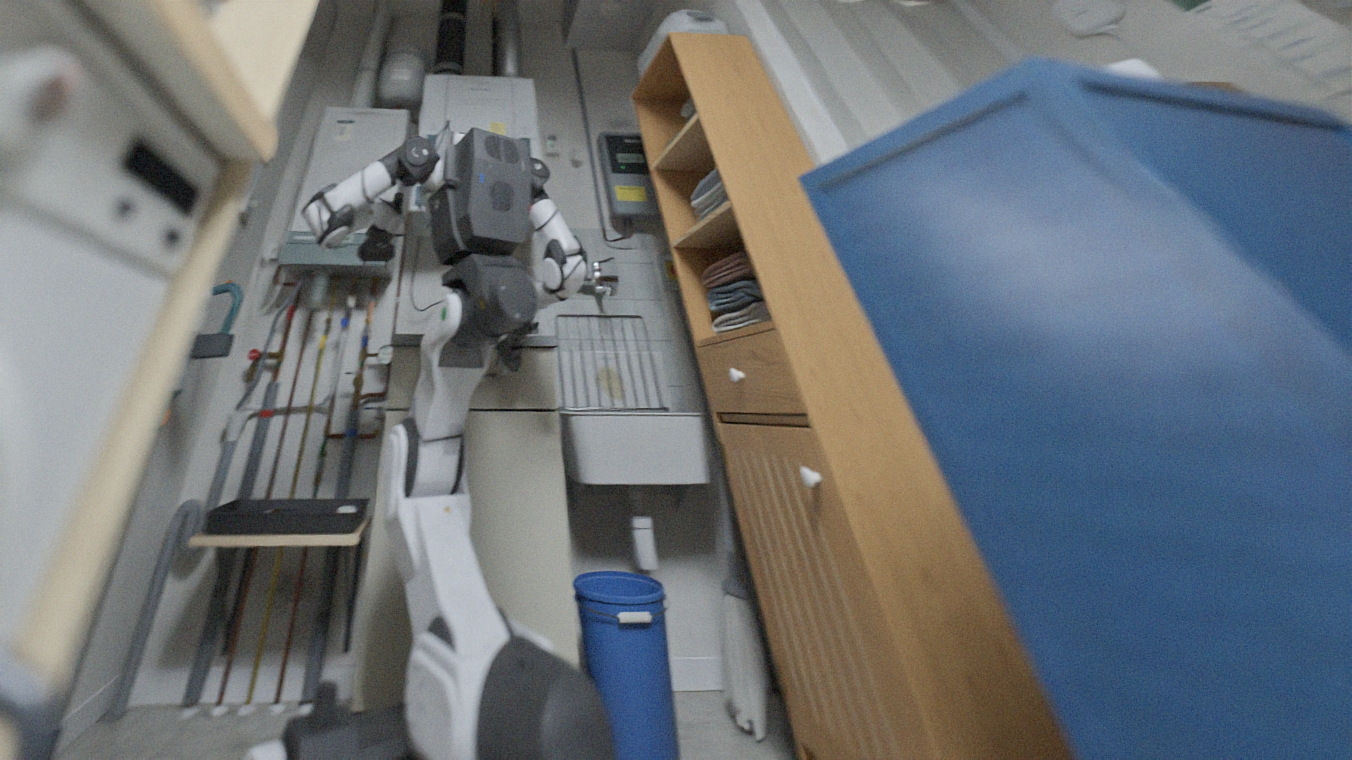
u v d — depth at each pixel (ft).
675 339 6.322
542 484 4.323
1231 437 1.246
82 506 1.177
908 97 5.506
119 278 1.258
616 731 3.509
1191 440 1.304
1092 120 1.579
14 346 0.964
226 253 5.734
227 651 4.317
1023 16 5.939
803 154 4.691
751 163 4.579
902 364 2.015
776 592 3.483
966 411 1.790
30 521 1.023
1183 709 1.252
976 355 1.788
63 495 1.109
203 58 1.347
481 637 2.507
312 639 4.270
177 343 1.421
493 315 3.226
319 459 5.071
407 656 3.607
